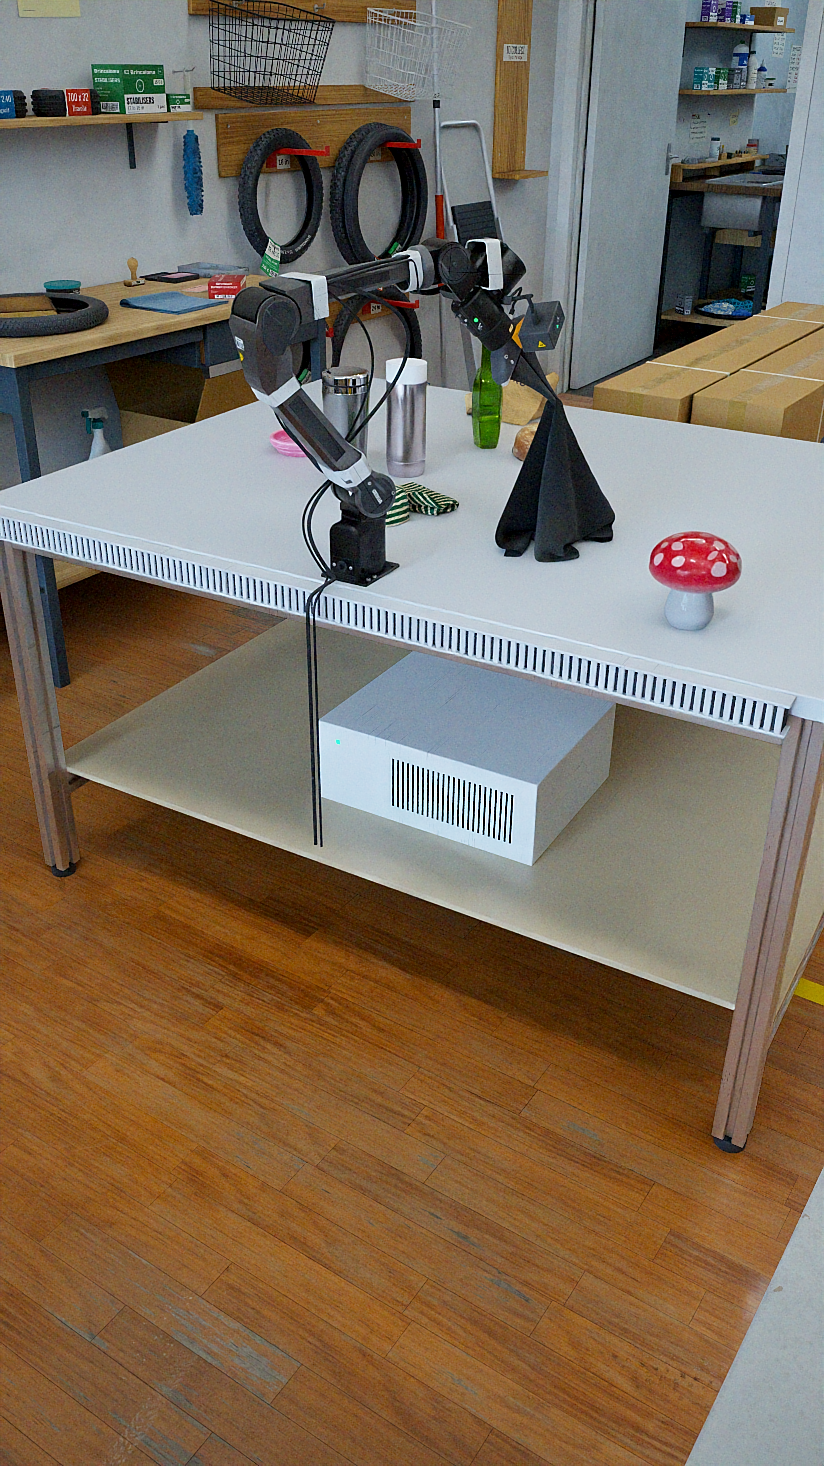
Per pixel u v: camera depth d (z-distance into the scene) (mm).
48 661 2209
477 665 1673
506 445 2358
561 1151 1813
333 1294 1599
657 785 2283
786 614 1648
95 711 3019
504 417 2507
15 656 2183
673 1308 1584
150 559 1851
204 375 3929
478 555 1833
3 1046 1994
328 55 4080
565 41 5233
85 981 2137
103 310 2988
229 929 2269
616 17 5324
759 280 6442
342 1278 1620
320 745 2182
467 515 1993
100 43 3311
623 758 2370
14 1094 1902
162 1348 1528
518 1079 1941
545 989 2130
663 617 1635
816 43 4695
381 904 2341
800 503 2065
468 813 2070
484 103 4927
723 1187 1757
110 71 3235
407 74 4117
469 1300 1593
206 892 2369
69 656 3294
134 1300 1587
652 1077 1947
